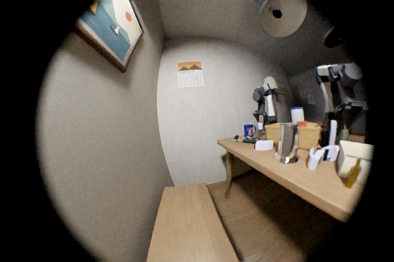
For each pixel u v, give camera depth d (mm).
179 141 834
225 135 918
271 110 556
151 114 615
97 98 84
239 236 184
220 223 184
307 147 130
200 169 896
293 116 299
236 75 896
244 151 340
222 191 813
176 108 804
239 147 407
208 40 771
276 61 1014
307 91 924
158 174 543
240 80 911
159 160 648
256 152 297
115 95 178
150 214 208
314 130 97
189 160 866
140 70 339
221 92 875
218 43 805
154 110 686
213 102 867
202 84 827
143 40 206
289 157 143
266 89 488
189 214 251
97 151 89
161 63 706
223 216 437
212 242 89
